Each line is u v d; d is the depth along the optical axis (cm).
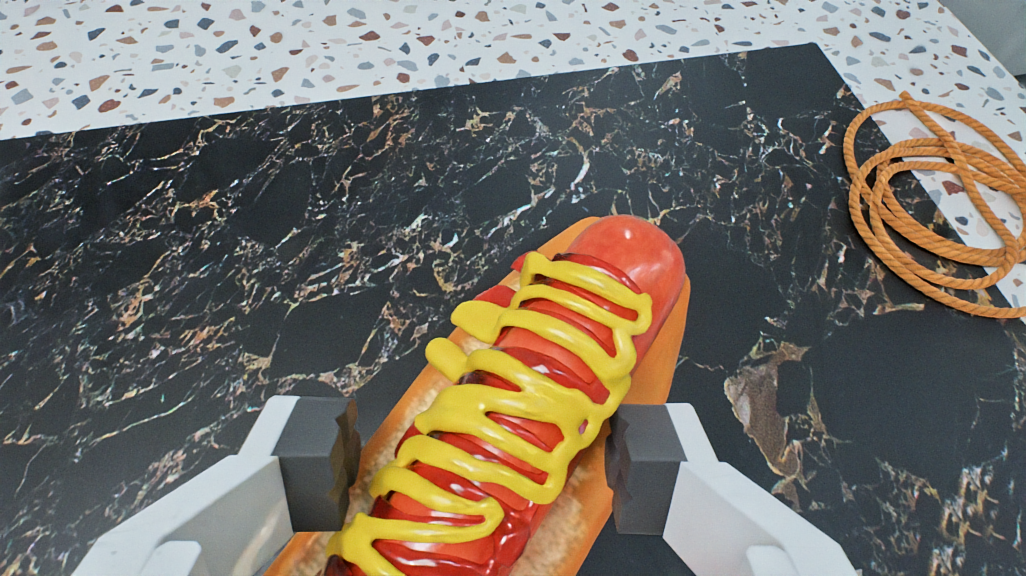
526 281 11.8
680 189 44.5
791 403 36.0
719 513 8.9
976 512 33.0
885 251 41.3
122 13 53.2
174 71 49.5
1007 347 38.5
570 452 9.9
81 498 31.7
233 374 35.6
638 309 10.7
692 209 43.6
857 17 56.9
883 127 49.1
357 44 52.2
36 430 33.5
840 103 50.2
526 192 43.8
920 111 48.6
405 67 50.8
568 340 10.2
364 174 44.2
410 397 12.3
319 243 40.8
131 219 41.3
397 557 9.3
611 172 45.2
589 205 43.4
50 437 33.3
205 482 8.5
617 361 10.3
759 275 40.8
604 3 56.6
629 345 10.4
